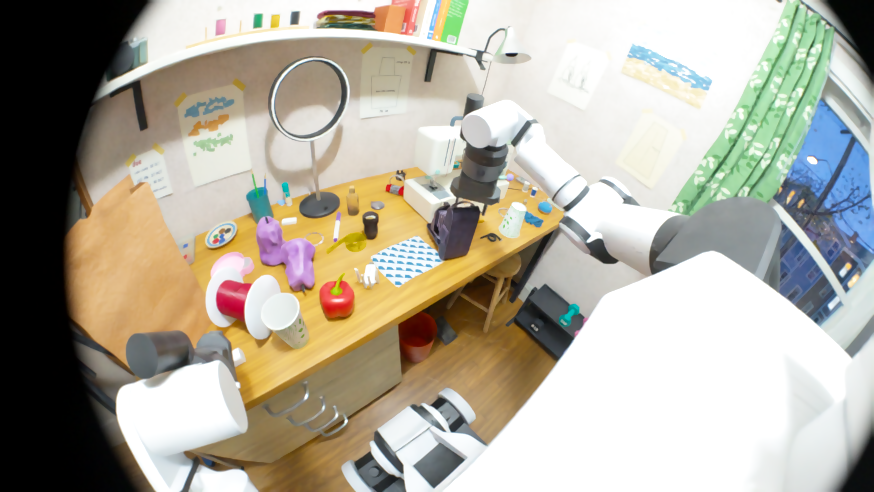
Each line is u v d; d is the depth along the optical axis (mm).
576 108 961
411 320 1152
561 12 764
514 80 1092
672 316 68
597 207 379
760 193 508
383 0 467
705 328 53
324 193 739
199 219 444
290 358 375
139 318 130
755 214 120
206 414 78
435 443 439
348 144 769
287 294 366
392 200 836
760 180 512
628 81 757
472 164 470
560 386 68
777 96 336
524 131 433
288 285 484
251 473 472
